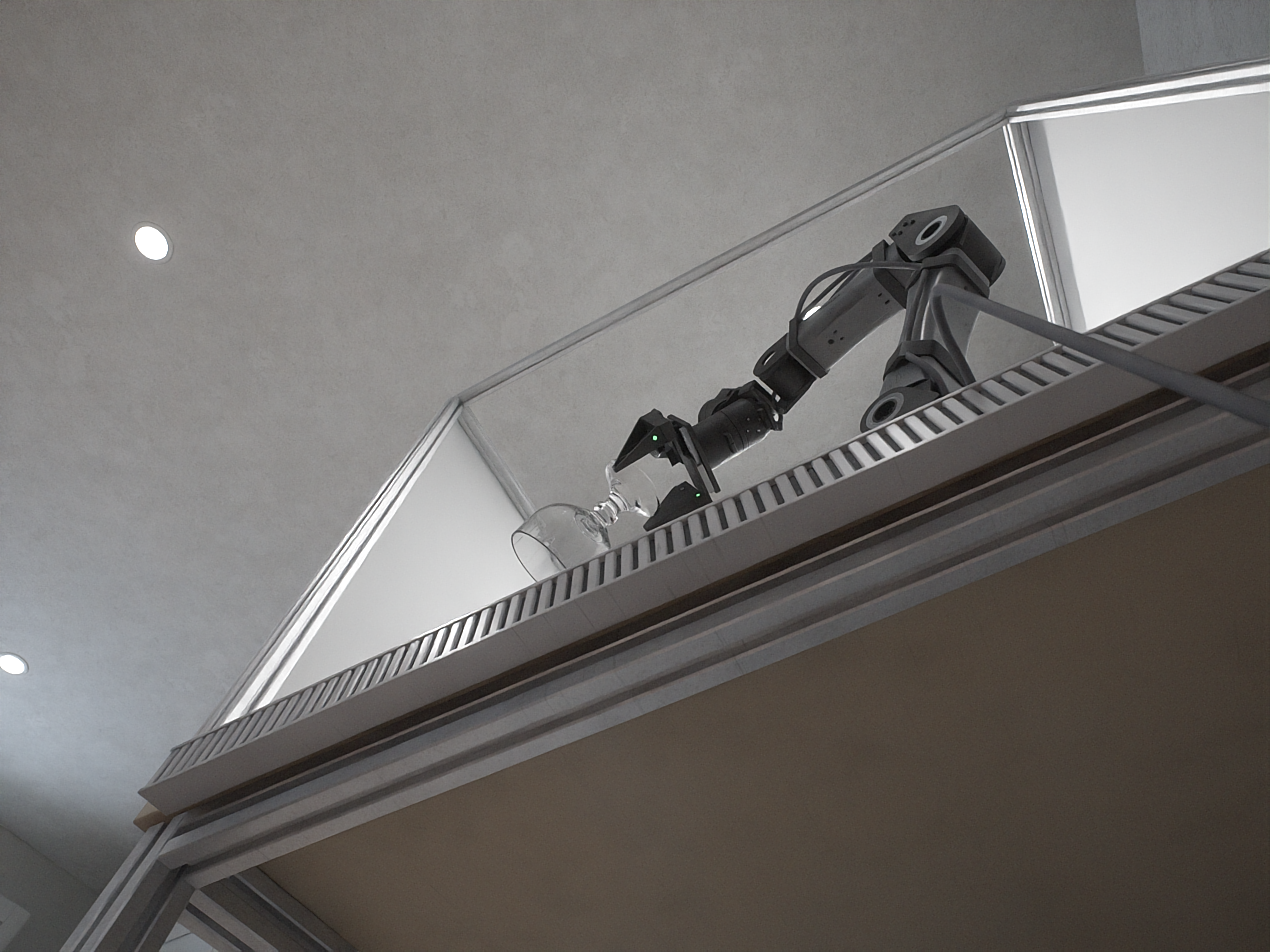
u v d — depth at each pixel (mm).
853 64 1782
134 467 2270
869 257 789
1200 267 1009
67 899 3160
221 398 2166
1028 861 573
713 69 1782
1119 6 1734
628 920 601
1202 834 561
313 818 484
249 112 1808
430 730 472
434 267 1997
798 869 573
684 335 2101
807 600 395
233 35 1731
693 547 412
